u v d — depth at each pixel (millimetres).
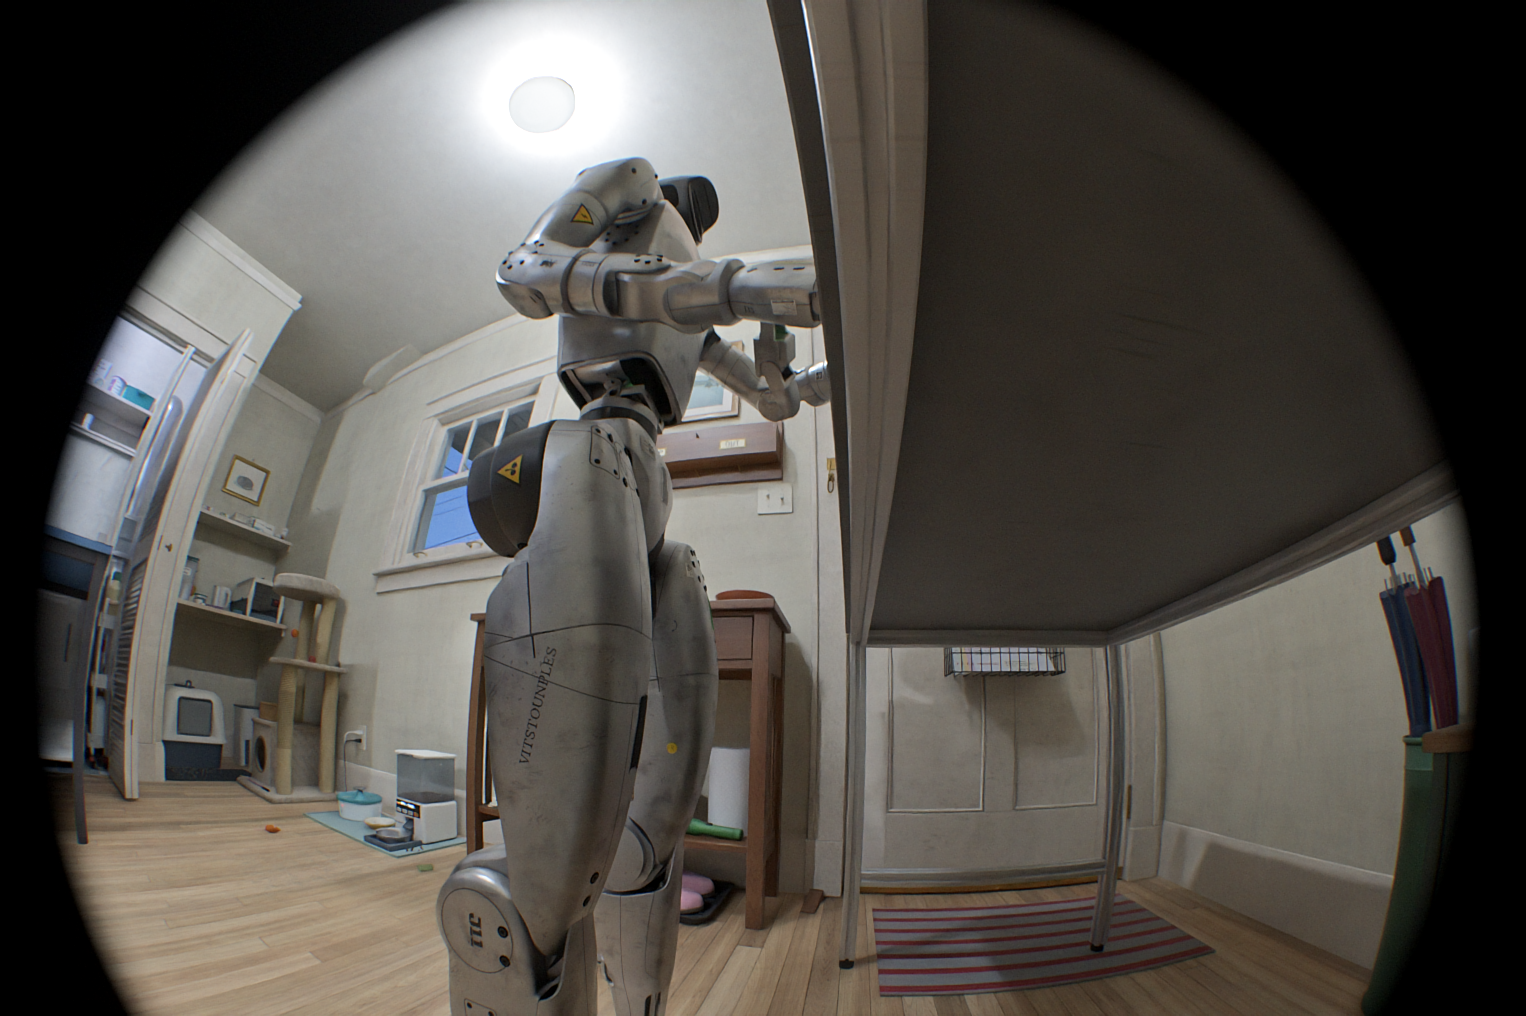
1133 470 277
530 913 234
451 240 1418
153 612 955
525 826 241
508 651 251
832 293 177
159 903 361
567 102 814
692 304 290
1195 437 217
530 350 1914
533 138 1005
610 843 267
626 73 792
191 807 877
